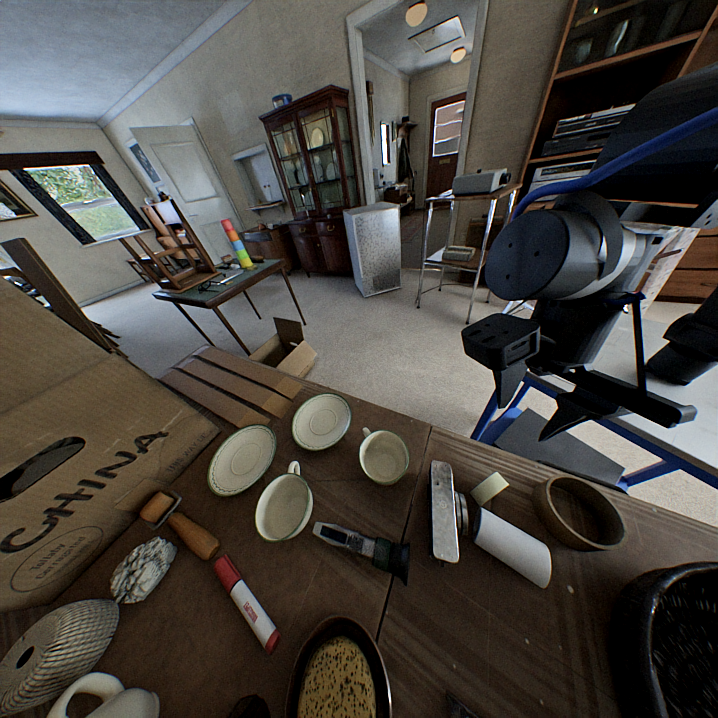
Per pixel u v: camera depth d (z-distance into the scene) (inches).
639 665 6.78
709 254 52.13
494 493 11.04
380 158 163.62
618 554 10.16
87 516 12.36
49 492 10.92
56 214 137.09
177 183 116.30
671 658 7.98
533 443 28.76
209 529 13.55
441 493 11.03
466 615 9.52
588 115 49.80
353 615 10.02
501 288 6.46
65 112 121.17
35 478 14.60
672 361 14.47
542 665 8.35
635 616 7.54
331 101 70.25
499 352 6.23
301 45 73.18
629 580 9.54
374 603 10.20
